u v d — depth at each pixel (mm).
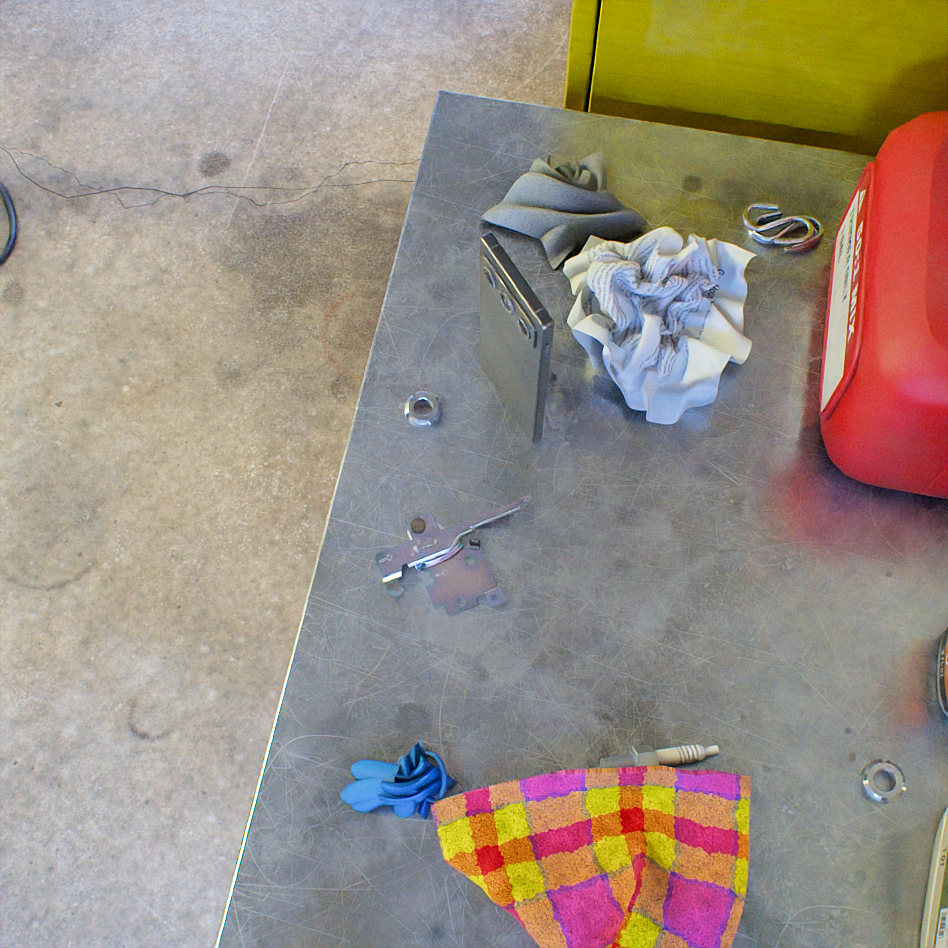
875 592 829
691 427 880
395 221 2007
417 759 775
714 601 828
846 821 770
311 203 2023
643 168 971
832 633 818
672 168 970
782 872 758
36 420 1869
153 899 1591
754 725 794
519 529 850
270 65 2140
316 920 750
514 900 735
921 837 765
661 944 715
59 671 1713
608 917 738
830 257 936
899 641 816
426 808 770
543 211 923
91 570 1772
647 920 717
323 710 801
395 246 1988
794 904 751
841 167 969
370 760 780
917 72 934
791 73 961
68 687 1704
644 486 862
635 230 948
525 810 763
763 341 907
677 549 843
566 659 813
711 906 737
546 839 760
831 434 835
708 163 972
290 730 796
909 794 776
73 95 2118
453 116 993
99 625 1739
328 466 1834
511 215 936
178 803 1639
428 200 961
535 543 846
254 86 2122
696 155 975
